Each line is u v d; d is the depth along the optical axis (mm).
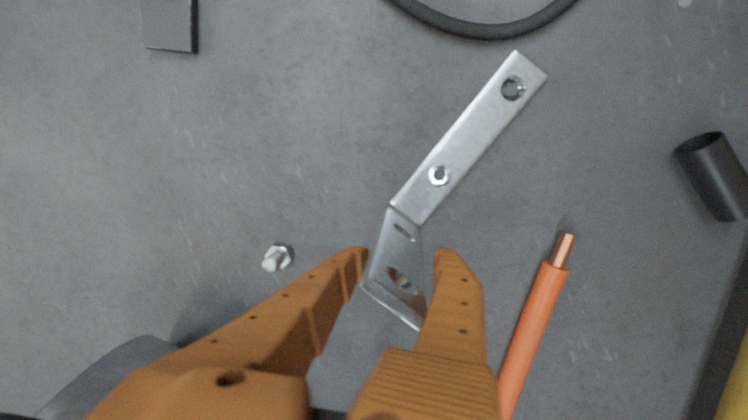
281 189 189
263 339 76
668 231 182
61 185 196
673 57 165
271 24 172
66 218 200
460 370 53
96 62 181
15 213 201
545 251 189
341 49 172
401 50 171
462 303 86
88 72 182
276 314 85
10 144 193
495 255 191
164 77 180
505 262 191
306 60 175
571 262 189
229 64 177
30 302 214
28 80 185
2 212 202
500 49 168
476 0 164
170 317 210
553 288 179
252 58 176
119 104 185
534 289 185
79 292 210
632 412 206
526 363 189
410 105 176
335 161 185
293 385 51
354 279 114
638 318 194
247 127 183
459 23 160
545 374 204
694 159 161
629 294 191
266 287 203
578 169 178
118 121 187
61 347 219
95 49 179
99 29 177
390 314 202
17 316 216
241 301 205
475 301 85
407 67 173
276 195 190
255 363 69
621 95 170
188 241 199
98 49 179
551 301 180
